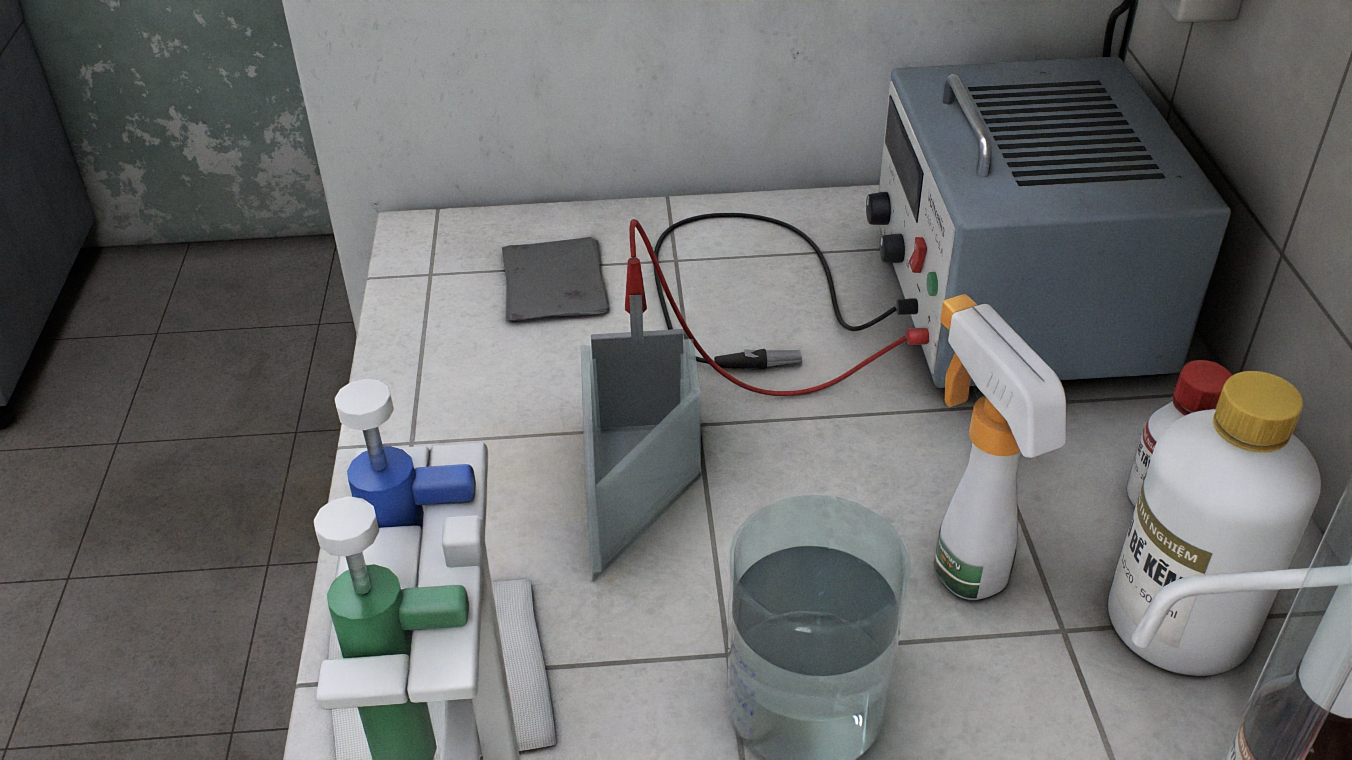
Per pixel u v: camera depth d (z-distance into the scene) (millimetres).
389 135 1118
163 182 2563
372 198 1157
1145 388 937
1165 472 685
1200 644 724
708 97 1117
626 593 800
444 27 1058
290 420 2241
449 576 469
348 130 1111
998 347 695
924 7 1078
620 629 779
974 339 703
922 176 913
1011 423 692
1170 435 698
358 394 465
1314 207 813
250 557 2003
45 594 1953
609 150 1143
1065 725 723
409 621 445
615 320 1008
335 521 418
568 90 1103
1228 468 665
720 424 915
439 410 931
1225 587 544
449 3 1045
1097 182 869
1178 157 892
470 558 470
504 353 979
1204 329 973
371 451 479
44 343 2414
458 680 434
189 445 2197
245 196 2598
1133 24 1067
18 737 1762
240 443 2199
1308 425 836
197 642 1880
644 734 723
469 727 547
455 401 938
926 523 841
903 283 995
